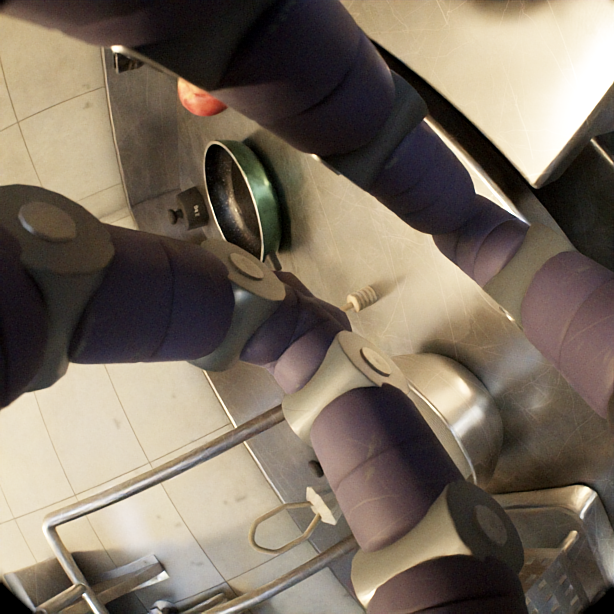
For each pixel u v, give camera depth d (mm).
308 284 534
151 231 897
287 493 689
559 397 234
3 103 465
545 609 183
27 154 602
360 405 64
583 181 433
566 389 226
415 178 65
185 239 907
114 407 717
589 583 219
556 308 55
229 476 708
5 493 542
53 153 652
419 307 348
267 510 689
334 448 62
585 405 212
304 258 512
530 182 200
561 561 209
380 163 62
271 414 490
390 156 62
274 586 377
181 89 434
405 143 61
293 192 463
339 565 630
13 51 394
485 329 284
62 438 652
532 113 175
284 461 719
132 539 592
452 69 207
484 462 261
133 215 908
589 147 400
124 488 398
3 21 328
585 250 475
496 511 50
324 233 441
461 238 82
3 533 490
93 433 678
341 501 58
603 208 420
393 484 52
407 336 382
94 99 615
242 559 626
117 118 666
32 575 343
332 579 635
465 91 208
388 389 68
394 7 213
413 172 64
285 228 523
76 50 491
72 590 278
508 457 305
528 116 179
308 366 75
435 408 263
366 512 52
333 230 422
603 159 387
